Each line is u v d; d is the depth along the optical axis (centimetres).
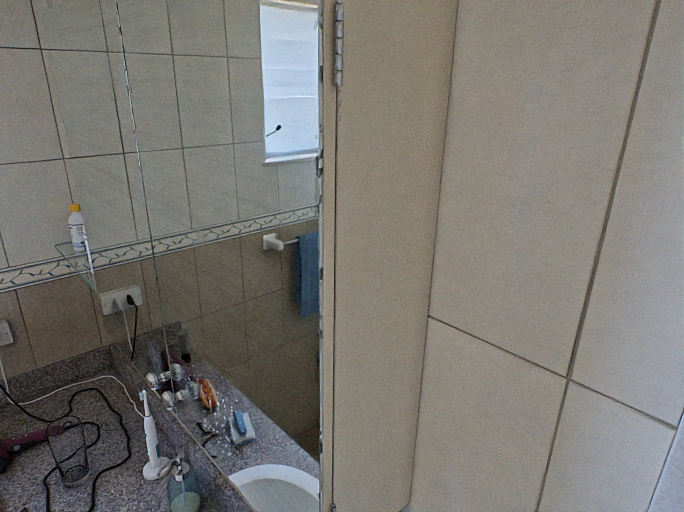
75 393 151.9
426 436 54.3
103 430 137.0
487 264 42.5
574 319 37.7
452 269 45.6
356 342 42.3
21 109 129.1
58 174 139.7
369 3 32.2
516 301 41.2
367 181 37.2
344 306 39.7
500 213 40.3
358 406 45.4
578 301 37.1
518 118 37.1
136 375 148.3
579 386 38.8
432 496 56.1
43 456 127.4
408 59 36.4
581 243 35.8
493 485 48.5
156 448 119.4
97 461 126.0
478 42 38.0
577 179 34.9
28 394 150.0
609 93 31.9
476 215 42.1
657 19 29.0
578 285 36.7
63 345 155.0
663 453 35.0
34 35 126.4
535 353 41.1
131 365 153.4
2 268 137.1
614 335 35.6
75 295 153.0
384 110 36.2
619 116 31.8
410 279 45.2
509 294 41.6
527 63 35.5
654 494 35.0
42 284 145.4
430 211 44.2
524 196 38.3
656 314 33.1
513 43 36.0
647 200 31.8
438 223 45.5
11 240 136.4
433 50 38.0
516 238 39.7
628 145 31.8
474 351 46.1
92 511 111.5
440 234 45.7
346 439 45.7
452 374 49.0
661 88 29.7
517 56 36.0
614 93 31.7
